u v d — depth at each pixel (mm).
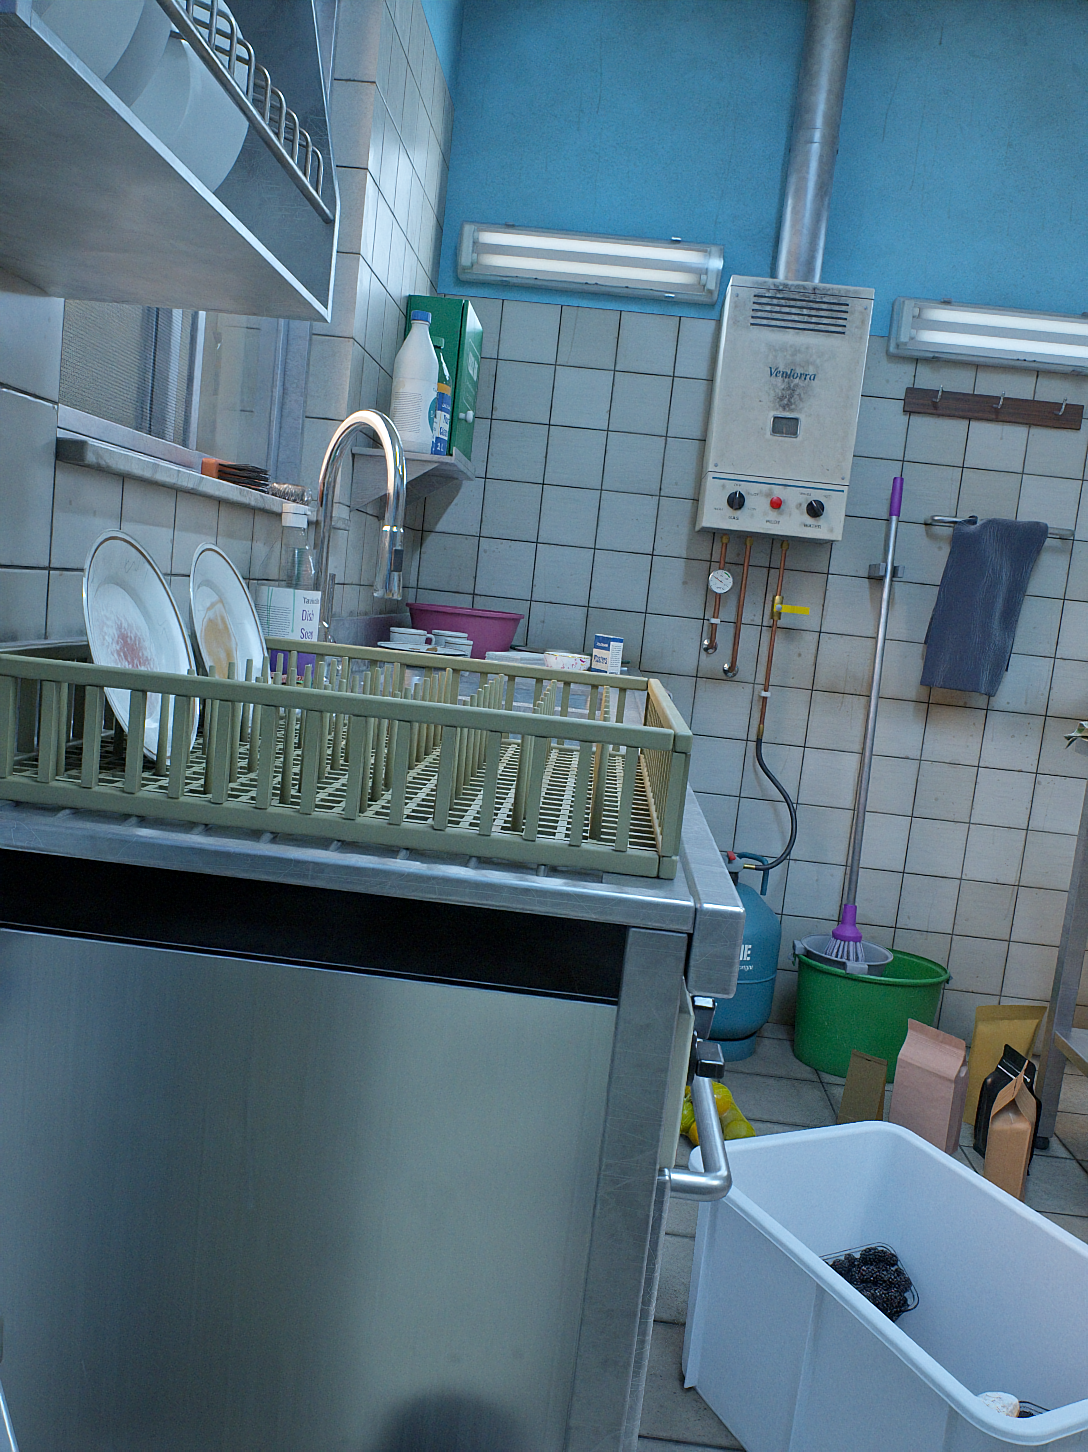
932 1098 2393
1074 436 2853
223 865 687
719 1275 1546
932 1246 1664
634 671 2820
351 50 2042
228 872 688
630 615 2968
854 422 2664
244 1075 728
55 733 769
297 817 760
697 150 2831
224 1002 723
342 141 2061
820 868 3013
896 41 2774
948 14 2760
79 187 688
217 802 762
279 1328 746
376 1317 741
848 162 2812
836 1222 1736
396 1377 745
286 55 966
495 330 2908
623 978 683
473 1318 737
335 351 2103
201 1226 741
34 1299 754
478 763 1048
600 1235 701
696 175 2837
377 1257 736
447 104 2753
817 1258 1365
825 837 3003
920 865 2996
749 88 2807
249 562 1649
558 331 2899
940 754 2961
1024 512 2881
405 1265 736
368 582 2481
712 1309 1558
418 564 2986
